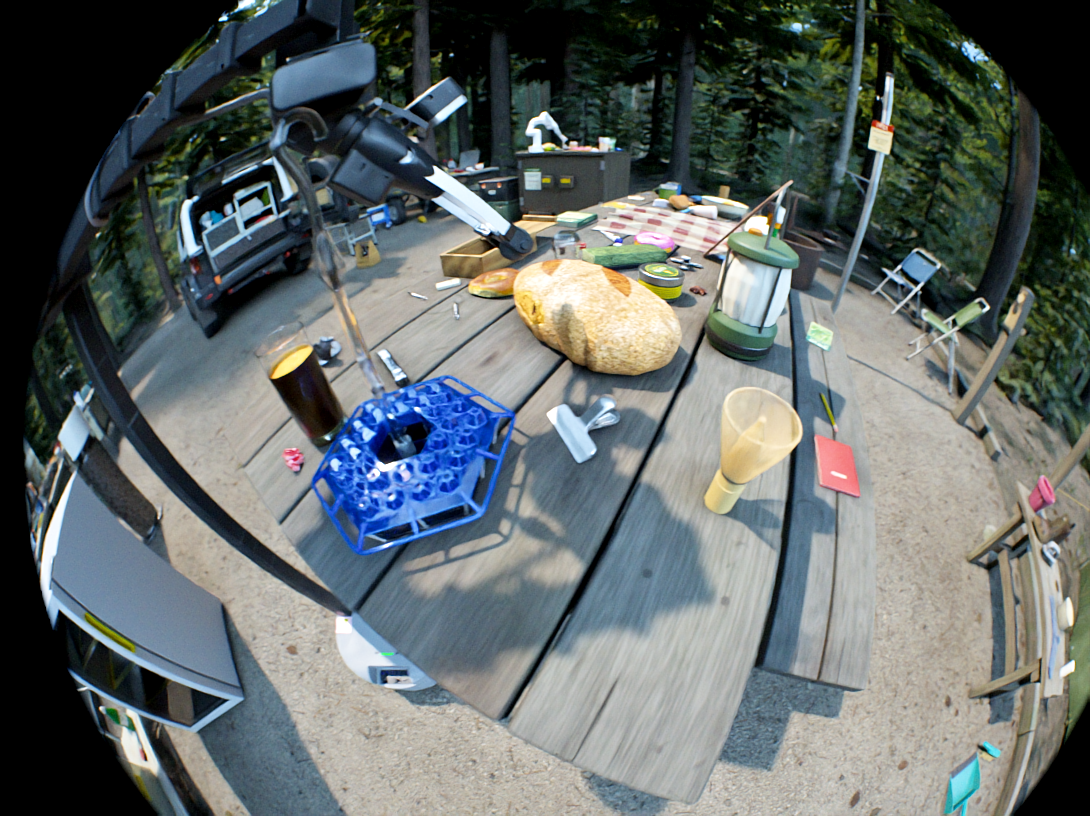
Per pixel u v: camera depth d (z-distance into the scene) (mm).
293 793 384
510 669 208
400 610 229
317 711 619
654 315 379
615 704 193
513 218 3863
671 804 544
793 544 595
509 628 228
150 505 834
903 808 296
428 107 167
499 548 271
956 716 456
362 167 171
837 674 414
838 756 547
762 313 398
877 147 910
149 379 2074
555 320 408
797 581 543
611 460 334
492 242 335
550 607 240
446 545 270
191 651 424
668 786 150
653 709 190
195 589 615
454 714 704
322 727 588
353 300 2389
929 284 3277
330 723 605
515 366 431
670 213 1091
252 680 606
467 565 259
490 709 187
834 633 467
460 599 240
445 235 3587
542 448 342
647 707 191
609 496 307
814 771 536
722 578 255
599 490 311
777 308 392
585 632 228
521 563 263
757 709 707
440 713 701
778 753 604
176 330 3284
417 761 593
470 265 617
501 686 199
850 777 482
